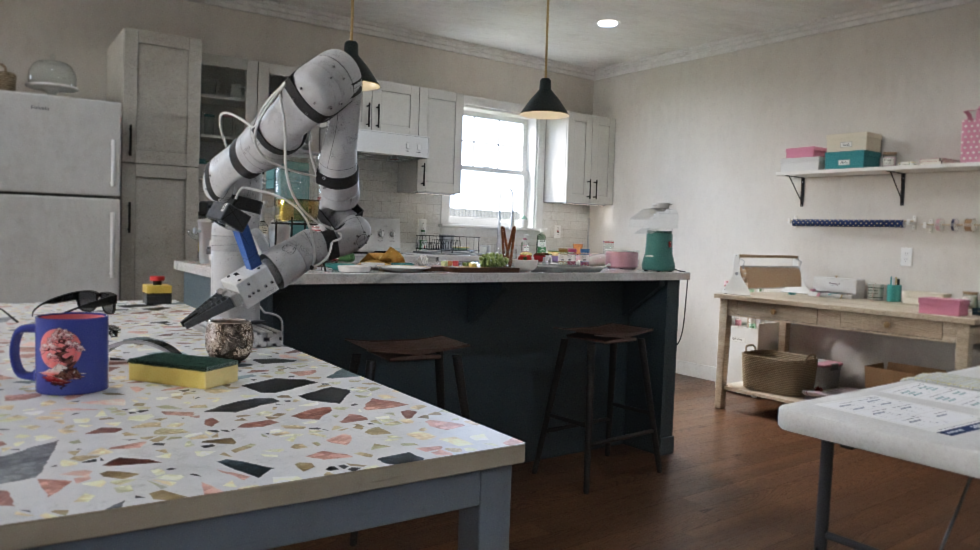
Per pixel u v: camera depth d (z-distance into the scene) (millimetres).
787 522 2831
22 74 4233
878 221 4604
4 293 3571
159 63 4104
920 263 4486
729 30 5329
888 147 4642
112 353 1284
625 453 3713
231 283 1284
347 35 5401
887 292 4550
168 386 1037
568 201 6329
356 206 1438
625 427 3877
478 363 3318
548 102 3592
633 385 3831
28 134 3590
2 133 3525
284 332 2789
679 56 5954
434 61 5838
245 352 1221
